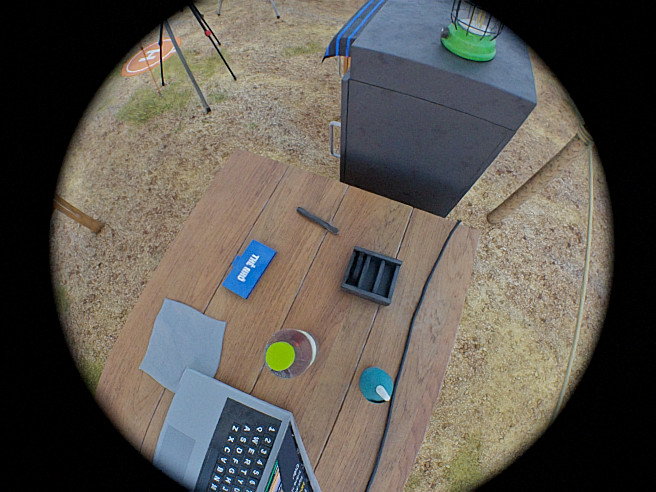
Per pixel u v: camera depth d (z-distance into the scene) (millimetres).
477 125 463
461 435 1045
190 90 1936
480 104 422
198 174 1603
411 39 430
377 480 396
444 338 485
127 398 447
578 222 1425
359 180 796
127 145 1739
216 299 522
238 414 427
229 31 2292
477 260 1352
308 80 1918
